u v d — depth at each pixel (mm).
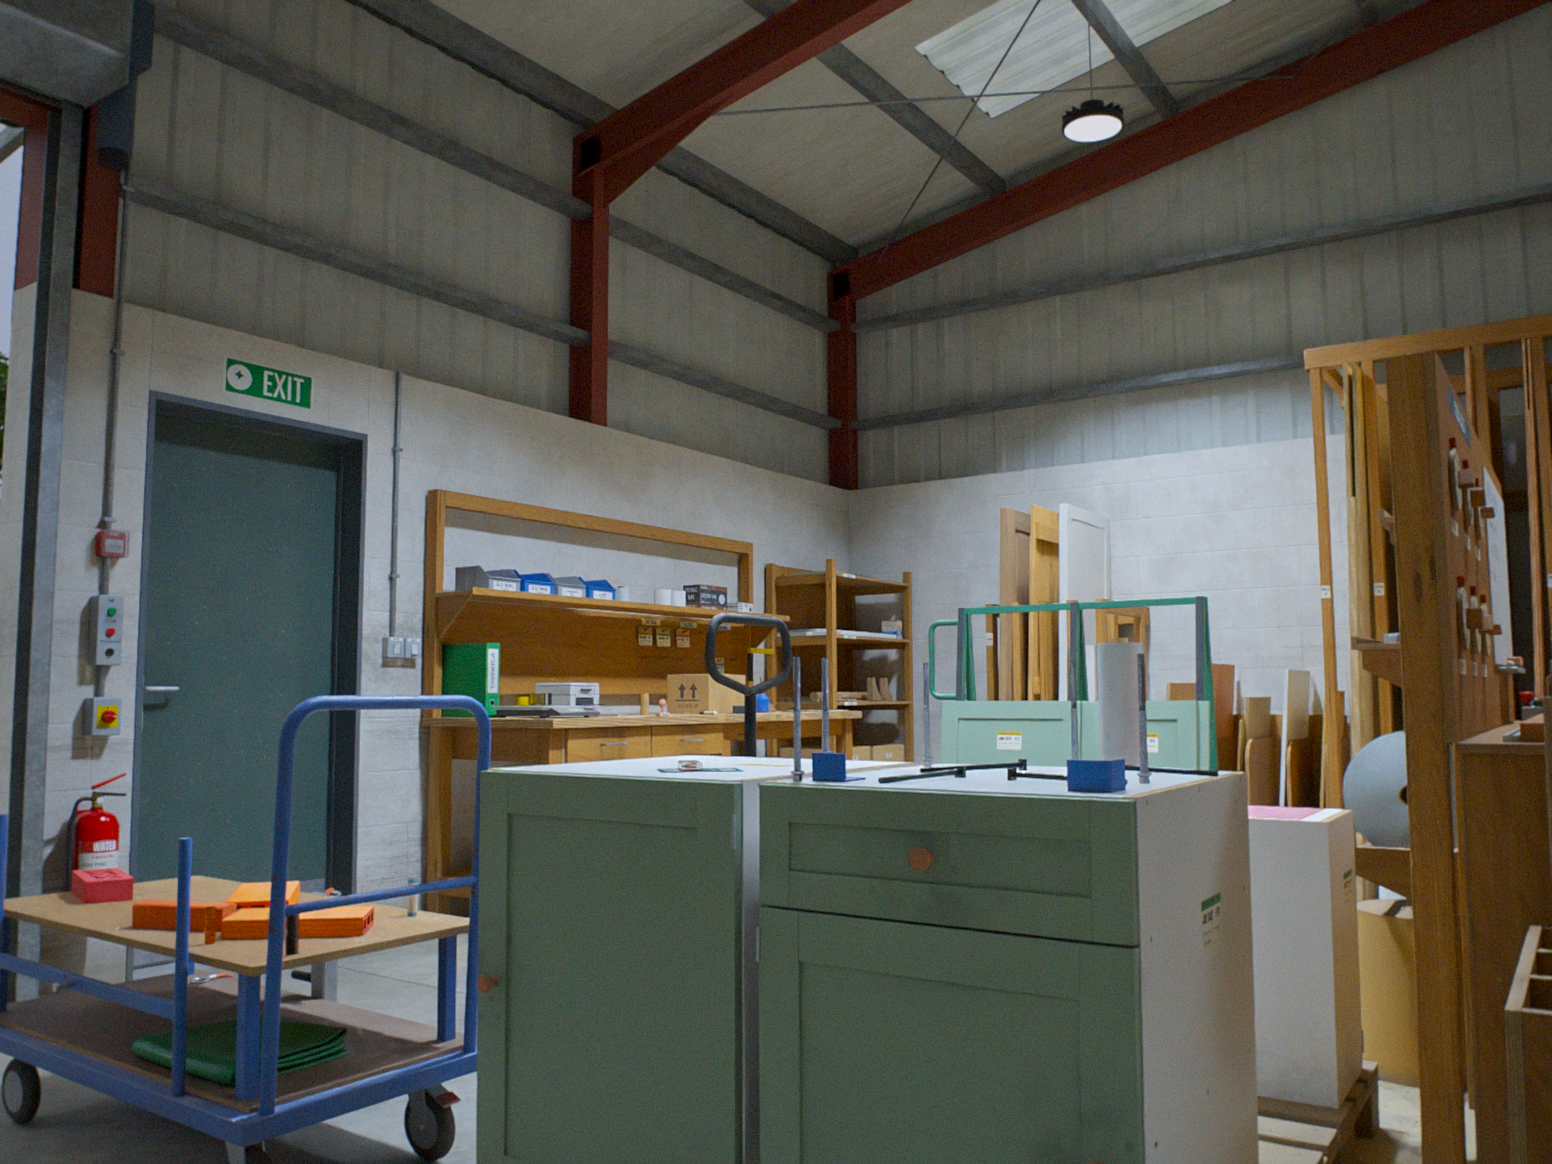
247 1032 2218
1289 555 6689
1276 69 6953
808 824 1741
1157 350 7399
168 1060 2372
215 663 4654
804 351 8352
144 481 4304
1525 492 5996
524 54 5997
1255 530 6803
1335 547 6555
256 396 4687
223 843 4636
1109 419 7543
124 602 4220
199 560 4624
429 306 5660
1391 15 6756
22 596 3934
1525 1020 1450
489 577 5214
